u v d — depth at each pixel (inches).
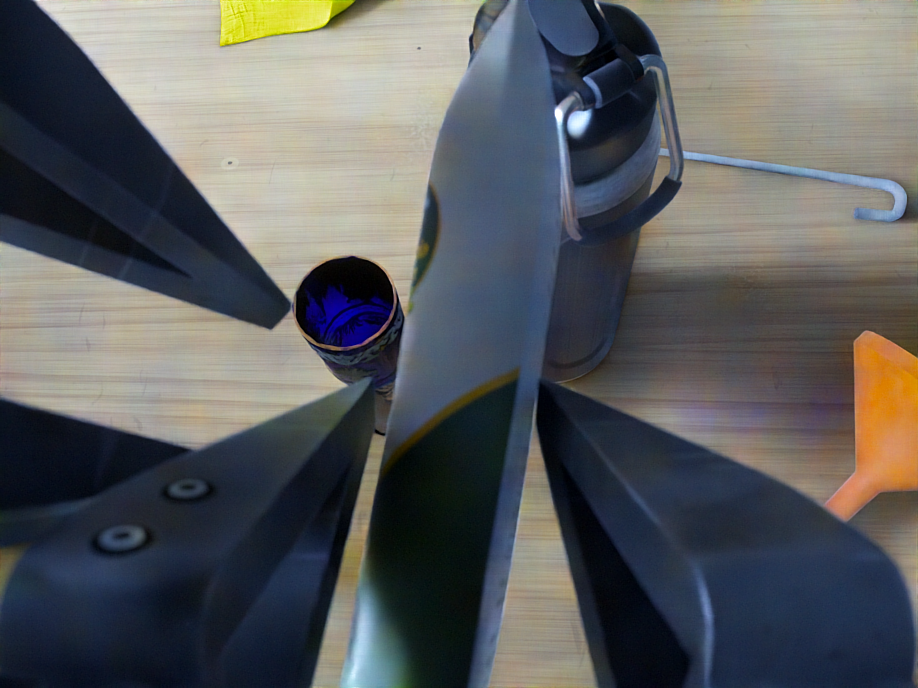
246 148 22.71
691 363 18.87
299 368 19.77
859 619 2.72
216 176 22.41
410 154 22.08
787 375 18.53
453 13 24.05
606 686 4.13
